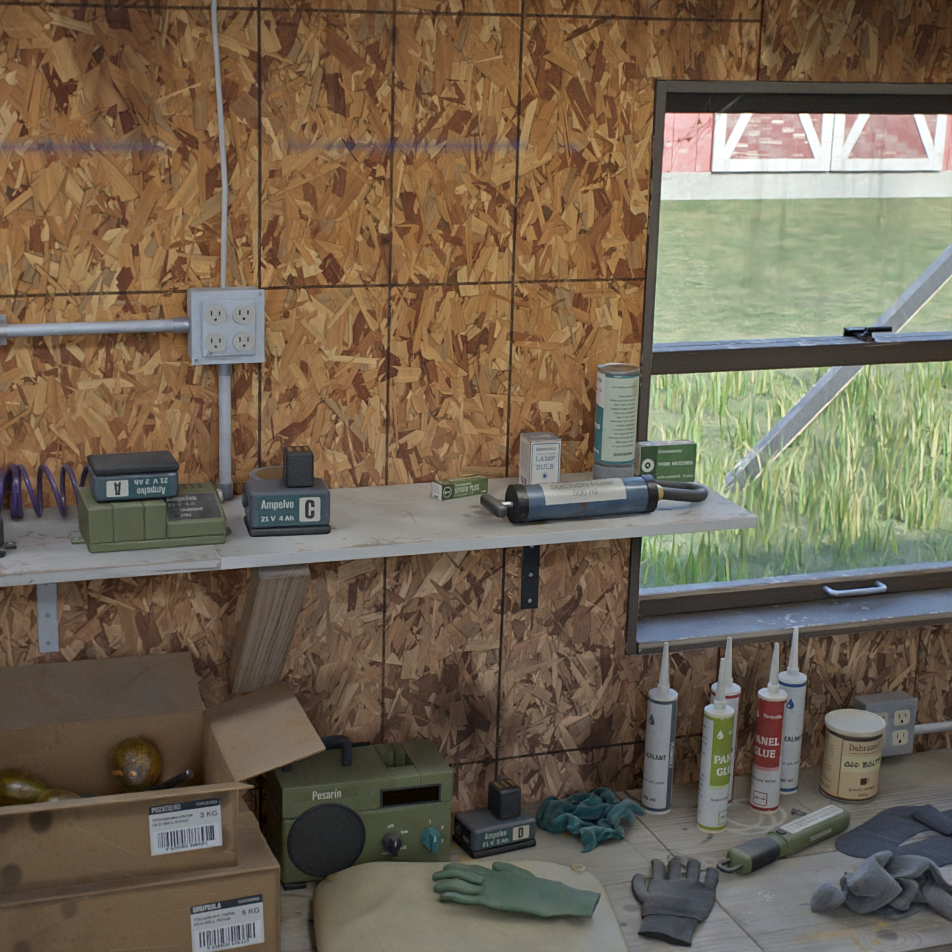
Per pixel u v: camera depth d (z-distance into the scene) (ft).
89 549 8.145
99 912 7.901
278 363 9.042
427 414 9.376
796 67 9.565
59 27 8.288
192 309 8.661
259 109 8.687
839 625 10.523
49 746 8.588
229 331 8.725
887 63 9.737
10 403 8.652
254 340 8.764
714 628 10.365
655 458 9.512
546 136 9.203
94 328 8.602
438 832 9.232
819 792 10.395
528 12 9.005
